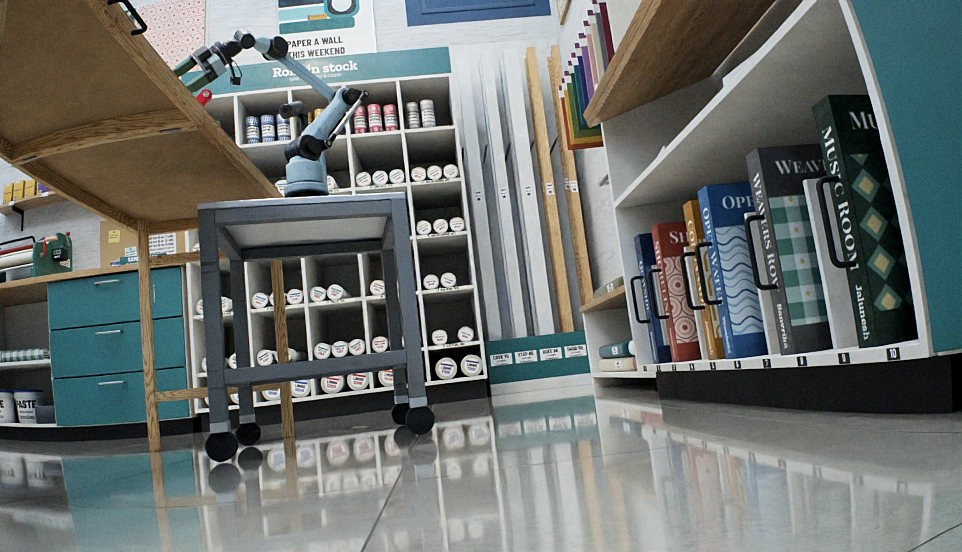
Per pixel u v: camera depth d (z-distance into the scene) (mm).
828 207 1130
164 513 798
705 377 1562
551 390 3331
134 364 3264
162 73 1214
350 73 3580
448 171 3548
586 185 3944
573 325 3993
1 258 3393
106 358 3259
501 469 878
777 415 1101
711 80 2074
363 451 1353
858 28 774
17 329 3784
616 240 3428
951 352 665
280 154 3662
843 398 1002
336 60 3587
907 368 830
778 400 1220
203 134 1599
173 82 1273
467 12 4278
